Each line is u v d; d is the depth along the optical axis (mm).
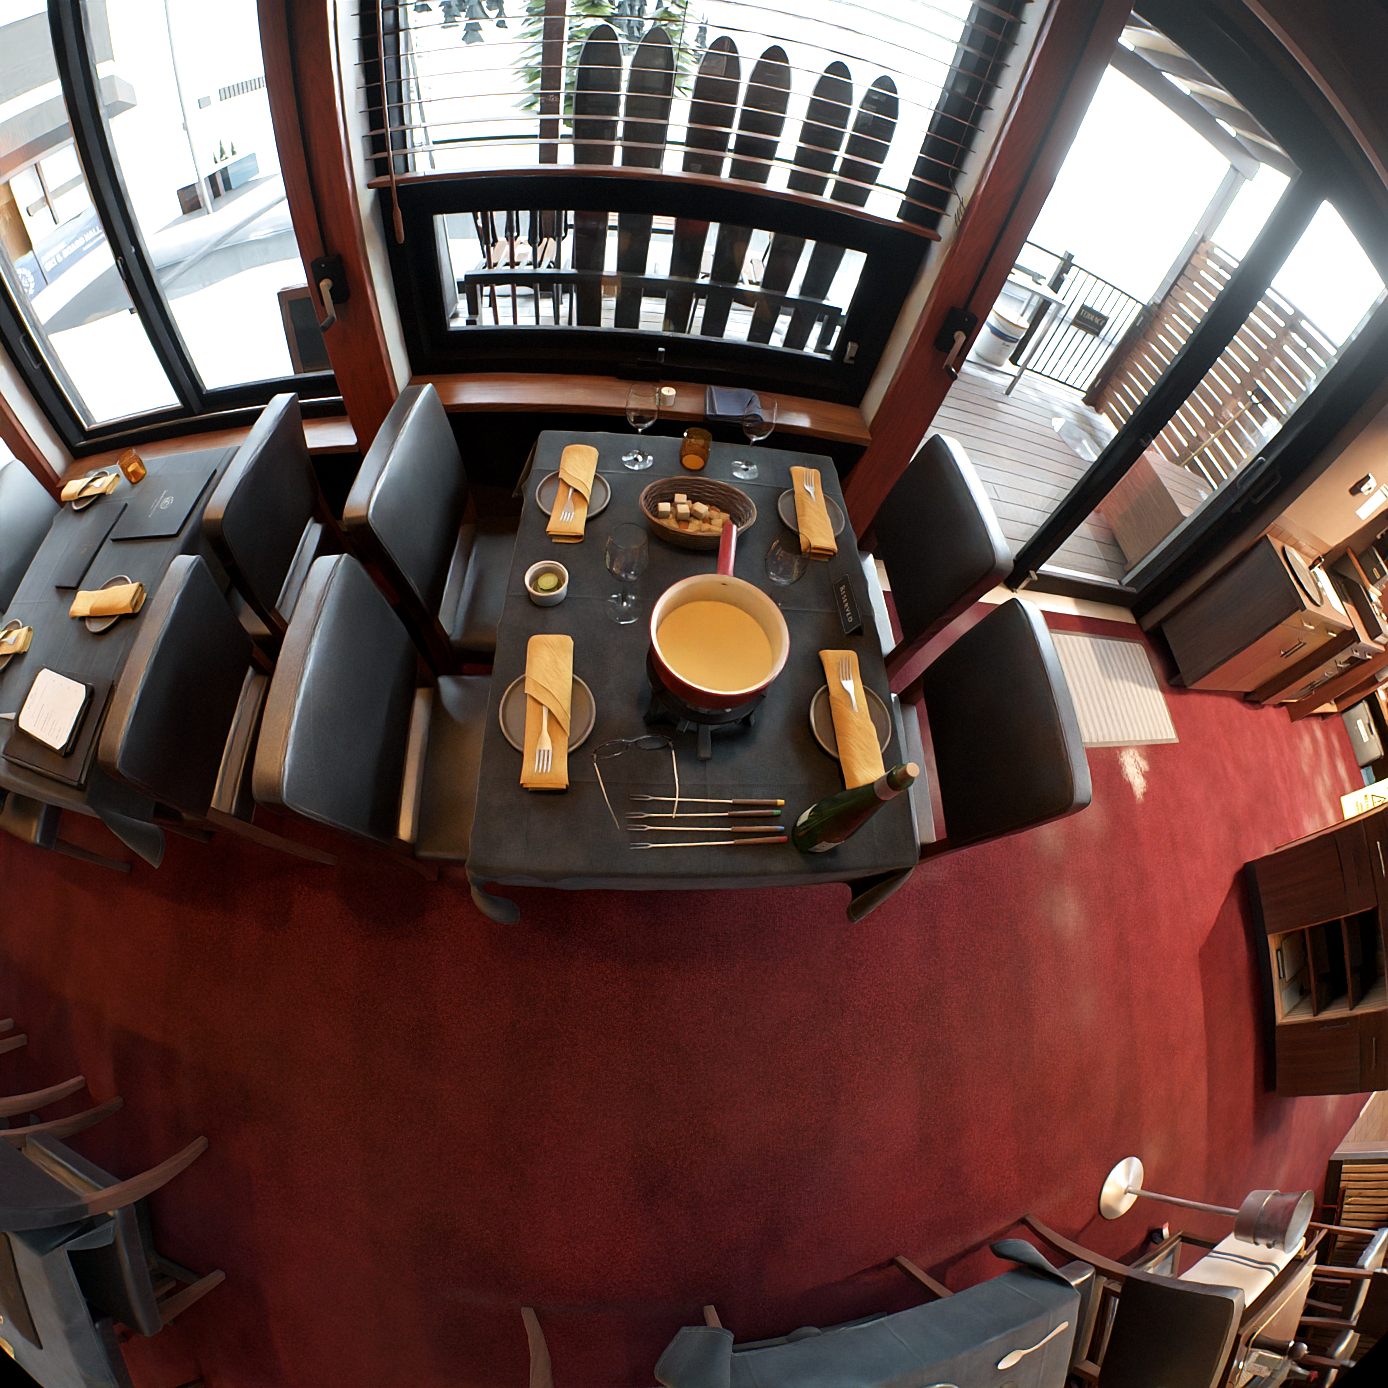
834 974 1453
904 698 1364
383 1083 1116
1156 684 2214
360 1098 1077
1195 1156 1088
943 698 1182
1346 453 1076
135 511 985
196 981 1102
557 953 1387
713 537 1084
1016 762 929
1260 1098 1182
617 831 851
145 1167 715
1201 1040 1360
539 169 801
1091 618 2342
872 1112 1251
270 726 658
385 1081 1120
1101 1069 1321
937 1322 523
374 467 911
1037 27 427
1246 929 1621
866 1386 387
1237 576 1783
